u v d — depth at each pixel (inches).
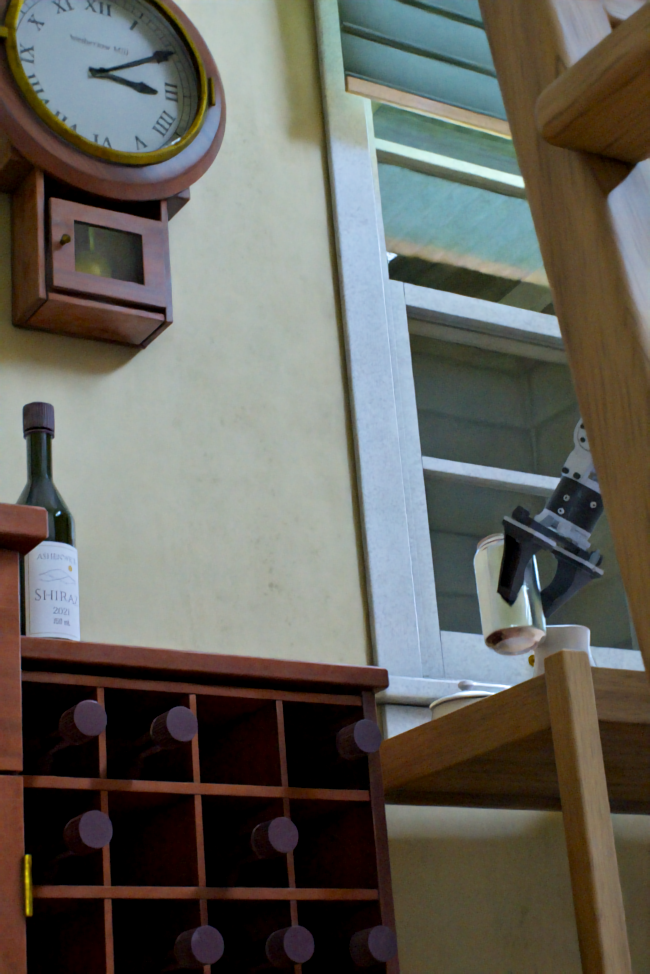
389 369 96.32
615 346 21.99
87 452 85.22
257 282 94.37
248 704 74.70
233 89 98.20
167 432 88.05
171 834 72.13
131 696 71.99
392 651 89.91
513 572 73.40
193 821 70.67
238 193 95.80
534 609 73.90
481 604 74.82
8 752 57.80
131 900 68.29
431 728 78.27
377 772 75.67
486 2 25.36
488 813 90.39
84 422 85.71
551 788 86.77
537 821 91.86
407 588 91.81
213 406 90.07
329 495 92.02
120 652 70.48
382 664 89.31
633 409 21.56
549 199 23.51
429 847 87.78
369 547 91.46
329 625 89.20
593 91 21.94
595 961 66.70
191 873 70.28
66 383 85.93
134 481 86.05
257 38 100.49
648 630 20.85
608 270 22.34
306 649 87.97
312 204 98.36
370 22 100.74
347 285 96.81
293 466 91.44
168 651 71.64
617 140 22.82
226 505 88.41
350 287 96.87
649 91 21.81
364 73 99.33
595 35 24.46
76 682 69.76
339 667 75.77
